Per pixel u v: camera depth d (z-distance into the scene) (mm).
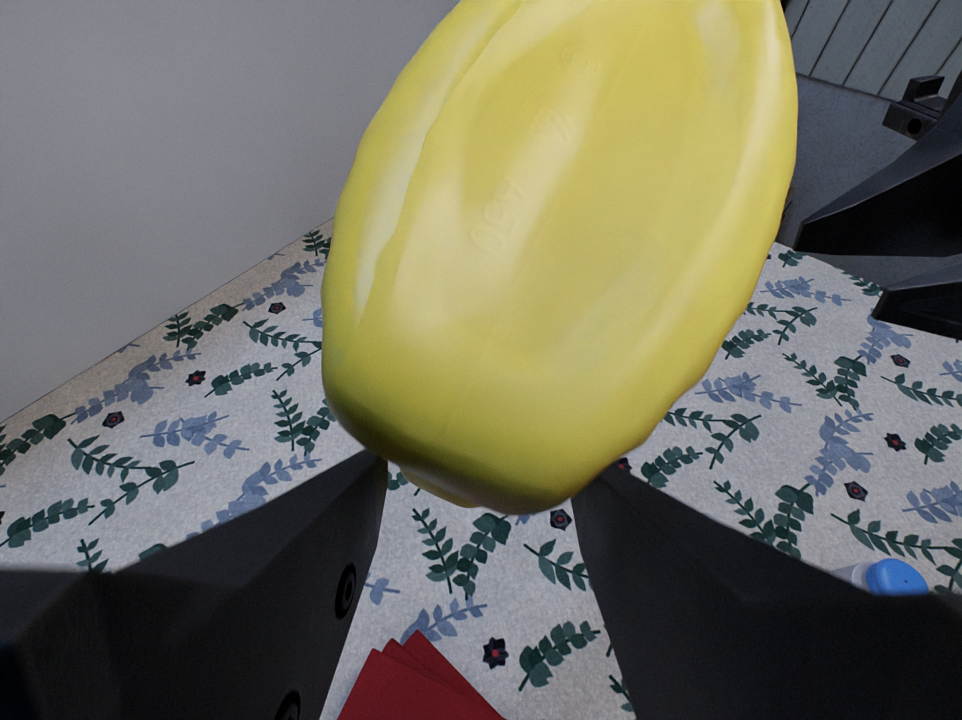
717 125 68
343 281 58
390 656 426
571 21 73
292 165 726
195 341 673
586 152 68
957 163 156
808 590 55
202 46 554
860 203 155
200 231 666
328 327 58
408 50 785
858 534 529
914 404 632
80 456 567
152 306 667
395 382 56
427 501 542
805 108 1671
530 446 54
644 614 73
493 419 55
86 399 613
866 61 1497
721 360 670
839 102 1606
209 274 710
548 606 480
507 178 65
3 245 505
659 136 68
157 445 577
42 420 594
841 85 1568
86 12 464
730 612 54
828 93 1609
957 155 154
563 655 455
